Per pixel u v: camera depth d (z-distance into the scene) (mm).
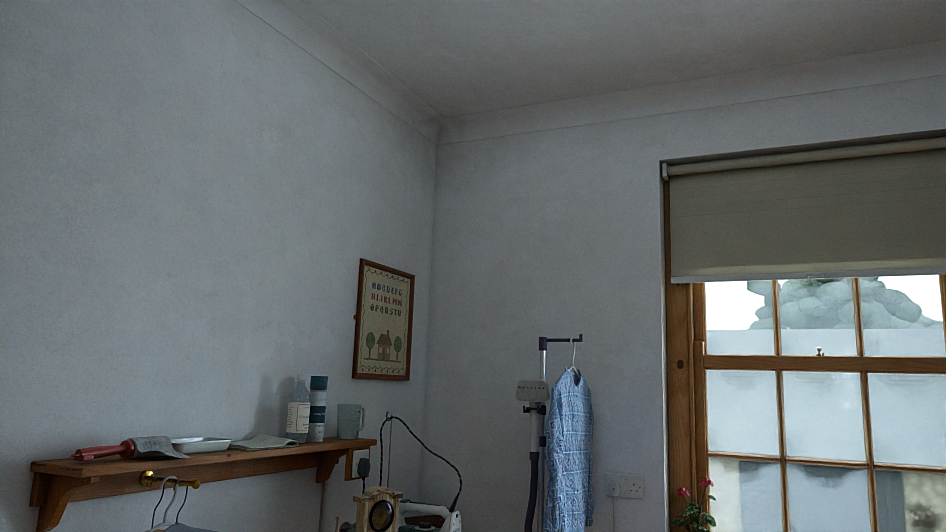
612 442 2613
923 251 2343
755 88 2614
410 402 2886
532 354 2820
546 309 2830
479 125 3113
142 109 1736
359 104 2640
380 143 2766
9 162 1430
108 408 1610
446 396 2955
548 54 2496
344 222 2513
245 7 2089
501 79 2711
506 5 2187
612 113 2857
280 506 2130
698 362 2634
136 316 1691
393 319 2781
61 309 1517
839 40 2326
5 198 1419
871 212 2434
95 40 1625
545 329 2816
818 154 2510
